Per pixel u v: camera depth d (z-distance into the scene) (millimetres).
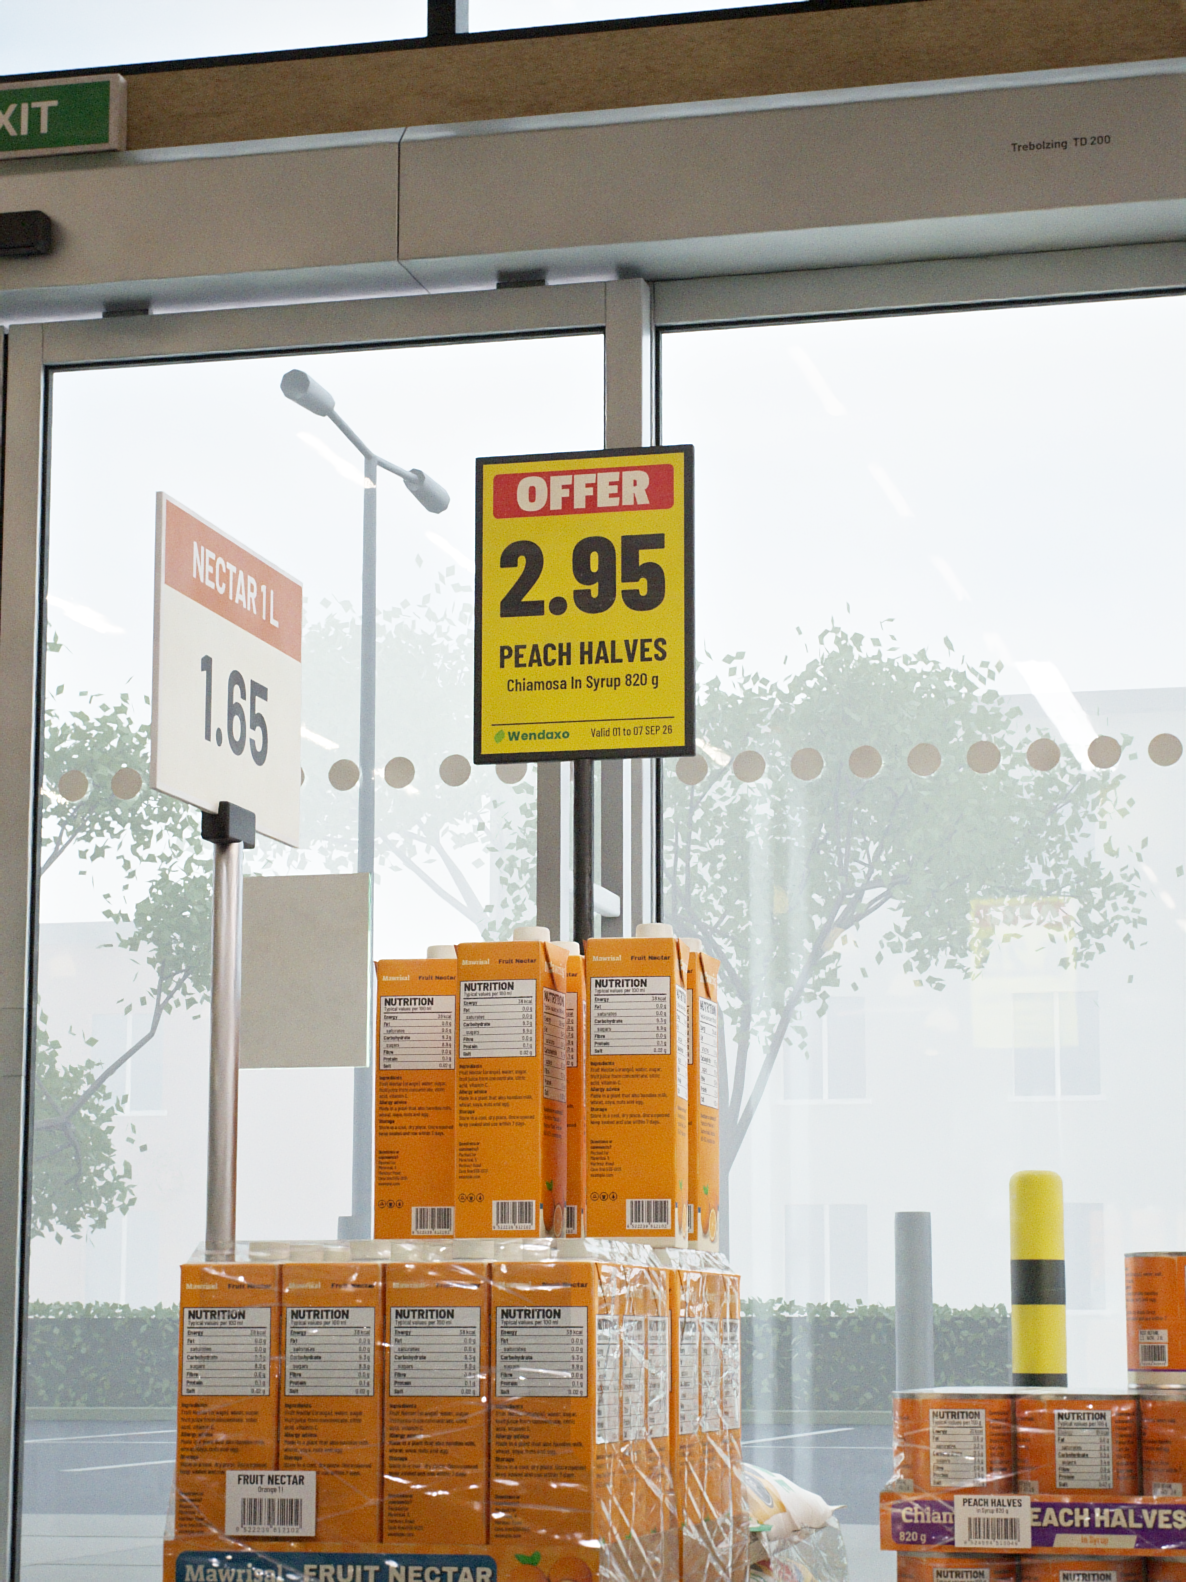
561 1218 2483
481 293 5362
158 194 5393
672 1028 2435
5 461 5519
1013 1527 2708
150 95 5590
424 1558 2147
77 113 5572
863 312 5296
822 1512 3080
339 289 5418
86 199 5422
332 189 5322
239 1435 2192
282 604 2615
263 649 2569
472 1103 2458
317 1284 2194
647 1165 2421
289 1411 2186
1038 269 5223
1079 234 5148
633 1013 2439
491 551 3482
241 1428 2192
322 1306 2191
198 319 5474
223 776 2475
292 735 2626
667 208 5182
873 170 5112
